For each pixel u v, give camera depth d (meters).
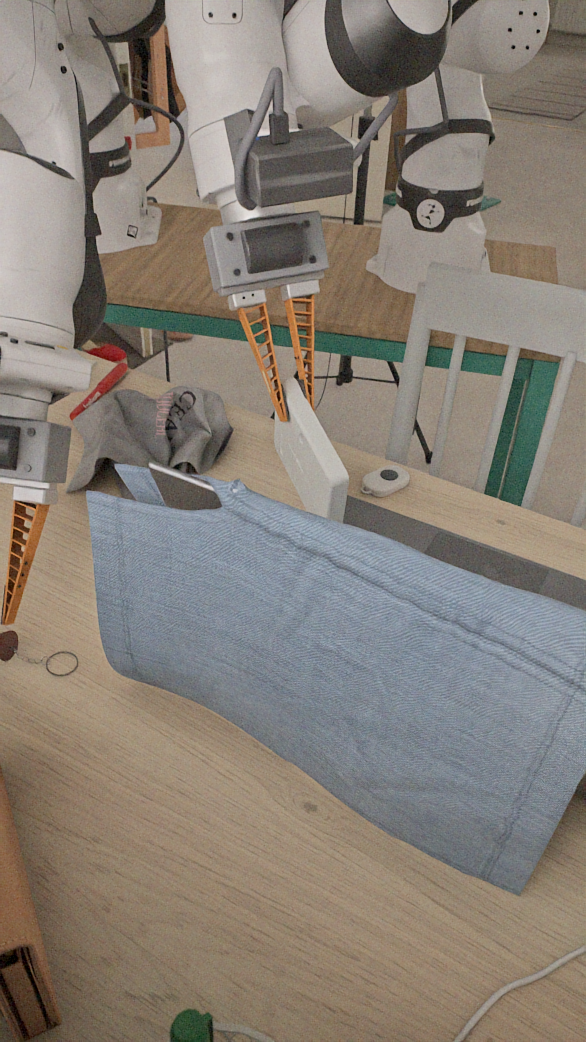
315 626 0.465
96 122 1.135
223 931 0.486
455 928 0.492
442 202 1.082
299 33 0.622
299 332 1.096
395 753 0.483
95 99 1.121
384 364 2.638
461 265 1.142
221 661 0.533
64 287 0.622
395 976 0.469
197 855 0.523
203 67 0.605
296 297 0.674
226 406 0.961
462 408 2.435
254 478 0.849
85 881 0.507
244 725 0.579
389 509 0.816
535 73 6.778
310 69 0.629
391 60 0.586
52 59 0.698
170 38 0.623
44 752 0.579
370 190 3.628
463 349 1.010
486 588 0.403
